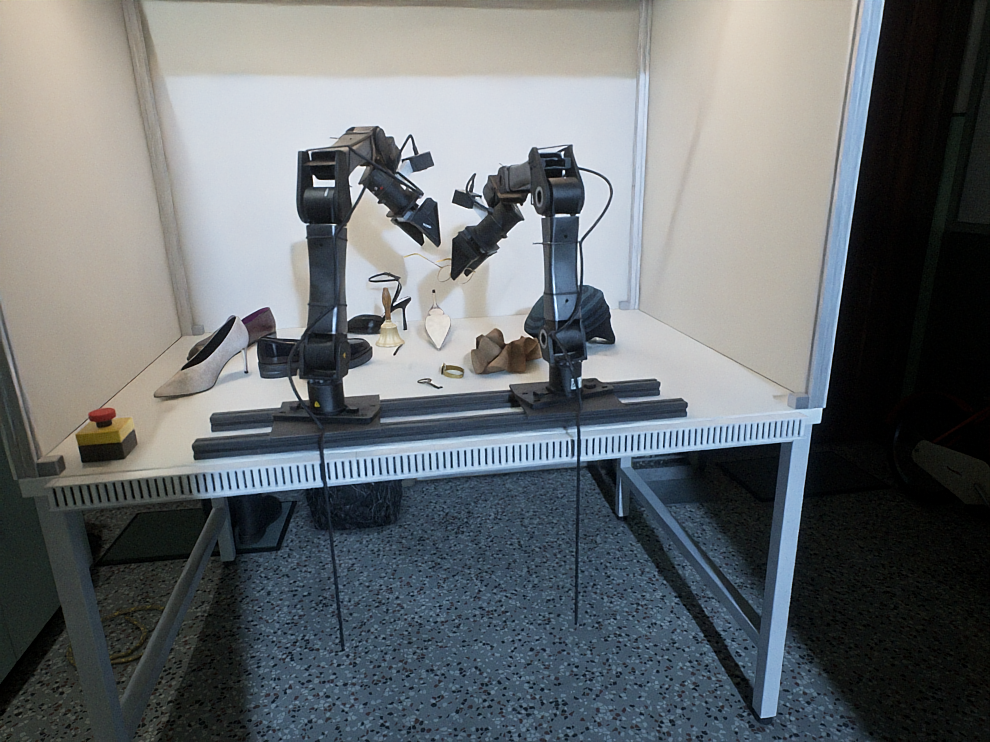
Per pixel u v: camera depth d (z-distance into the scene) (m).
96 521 2.547
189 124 1.873
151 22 1.788
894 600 1.995
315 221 1.194
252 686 1.717
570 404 1.268
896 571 2.132
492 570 2.176
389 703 1.651
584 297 1.704
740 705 1.624
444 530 2.420
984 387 2.656
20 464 1.087
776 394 1.405
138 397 1.476
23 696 1.712
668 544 2.302
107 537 2.434
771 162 1.435
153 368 1.690
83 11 1.500
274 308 2.060
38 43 1.282
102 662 1.237
